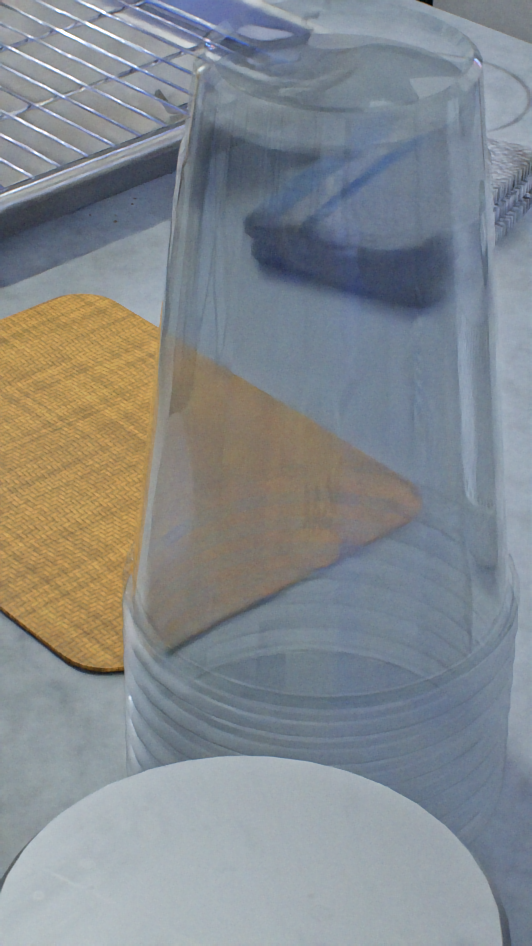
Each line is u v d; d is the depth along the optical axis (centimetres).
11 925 35.2
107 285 77.4
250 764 38.3
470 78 91.8
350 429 70.1
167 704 59.1
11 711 58.8
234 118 82.8
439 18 96.9
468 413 71.0
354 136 82.3
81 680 59.9
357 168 80.0
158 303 76.4
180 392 71.3
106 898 35.7
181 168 84.8
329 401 71.4
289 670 60.3
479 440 69.7
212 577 63.3
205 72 91.4
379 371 73.0
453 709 59.1
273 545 64.6
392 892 35.9
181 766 38.3
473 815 55.8
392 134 82.6
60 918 35.3
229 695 59.4
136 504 66.2
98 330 74.4
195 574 63.4
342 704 59.2
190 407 70.6
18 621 61.7
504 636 61.7
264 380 72.4
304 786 37.9
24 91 89.6
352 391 71.9
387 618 62.2
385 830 37.1
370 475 67.6
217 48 92.7
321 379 72.5
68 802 55.9
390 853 36.6
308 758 57.4
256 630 61.7
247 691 59.6
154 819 37.2
